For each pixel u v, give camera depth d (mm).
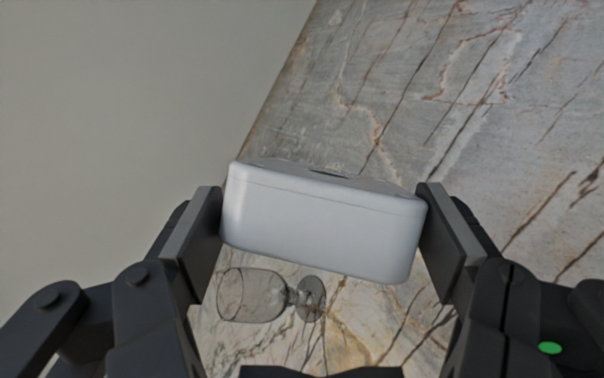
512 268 67
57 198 685
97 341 71
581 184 276
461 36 418
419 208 89
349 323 418
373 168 467
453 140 382
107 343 72
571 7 325
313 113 635
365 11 603
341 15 665
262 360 529
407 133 439
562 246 273
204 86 733
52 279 761
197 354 75
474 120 369
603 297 61
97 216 746
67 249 746
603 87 285
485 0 406
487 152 347
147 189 777
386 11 554
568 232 273
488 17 396
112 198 745
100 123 661
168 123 731
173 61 677
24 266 715
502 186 324
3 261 689
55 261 745
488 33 389
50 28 556
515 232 303
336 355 419
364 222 89
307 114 651
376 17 571
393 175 435
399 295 376
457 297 80
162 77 680
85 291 75
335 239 91
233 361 591
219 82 746
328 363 425
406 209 87
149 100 688
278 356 503
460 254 75
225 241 97
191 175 819
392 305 379
